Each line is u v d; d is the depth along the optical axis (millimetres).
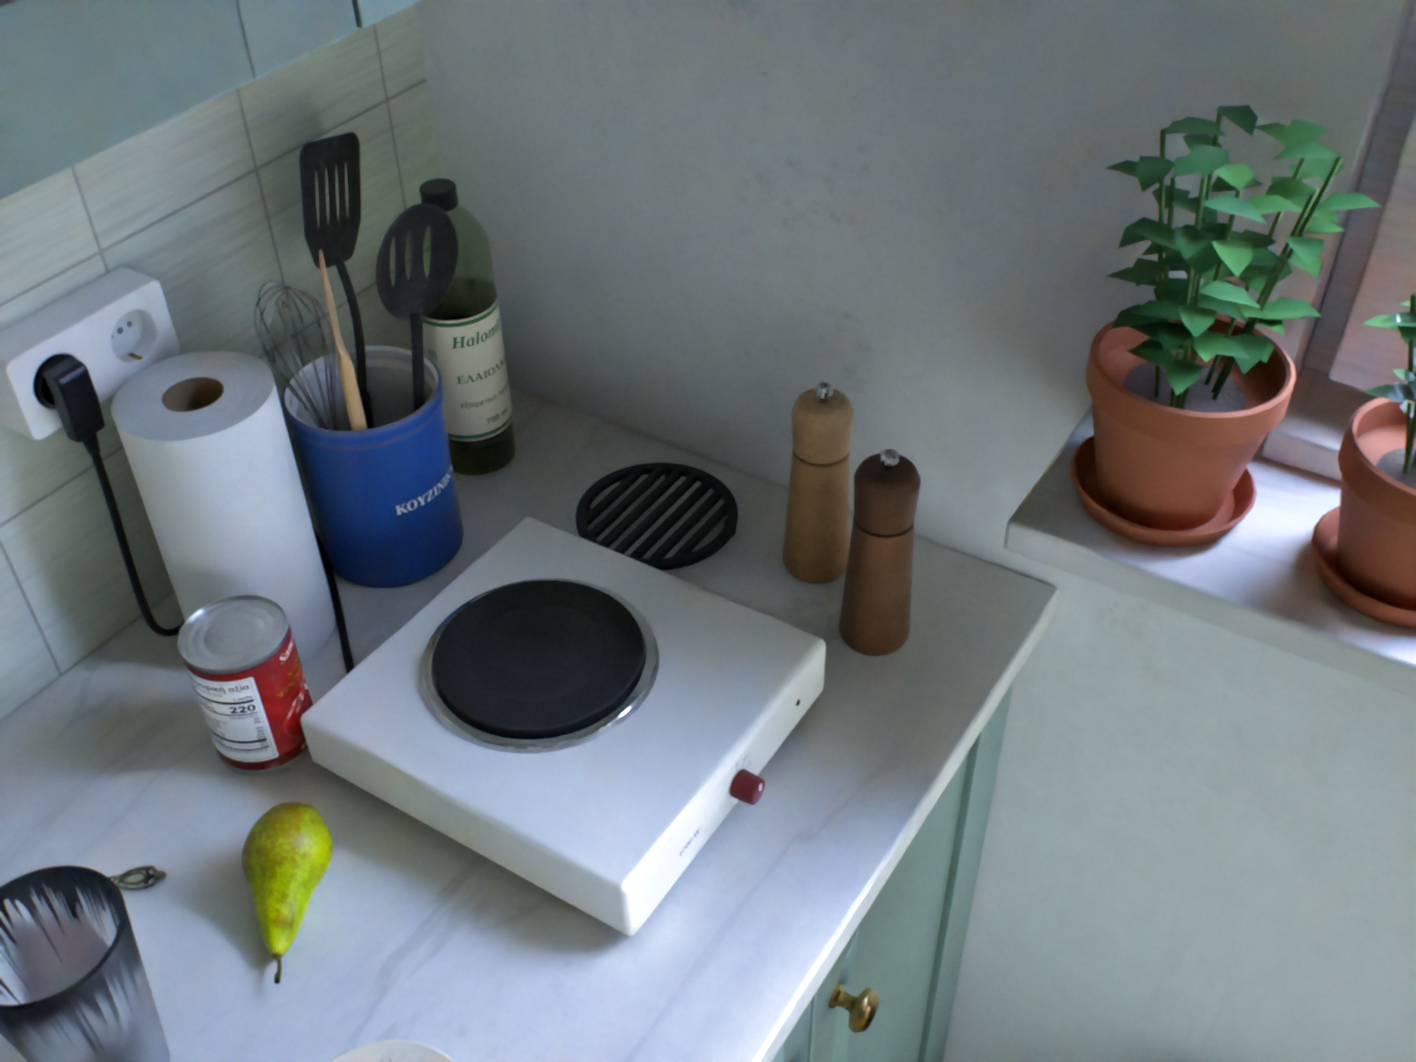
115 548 1089
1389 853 1111
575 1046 841
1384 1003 1208
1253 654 1073
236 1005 866
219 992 873
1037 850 1346
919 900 1224
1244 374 869
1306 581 847
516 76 1147
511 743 934
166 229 1026
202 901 925
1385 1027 1224
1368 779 1081
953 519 1162
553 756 932
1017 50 902
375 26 1134
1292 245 753
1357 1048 1259
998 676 1066
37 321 947
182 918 915
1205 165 718
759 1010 857
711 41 1025
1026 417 1063
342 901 923
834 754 1011
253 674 943
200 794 994
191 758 1019
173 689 1073
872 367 1117
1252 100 839
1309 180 847
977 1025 1577
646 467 1244
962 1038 1610
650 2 1034
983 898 1436
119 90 591
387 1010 861
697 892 923
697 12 1017
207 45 621
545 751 935
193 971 885
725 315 1172
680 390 1253
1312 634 817
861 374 1128
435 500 1128
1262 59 822
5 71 545
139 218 1002
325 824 922
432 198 1106
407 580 1154
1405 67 833
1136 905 1313
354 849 955
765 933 898
